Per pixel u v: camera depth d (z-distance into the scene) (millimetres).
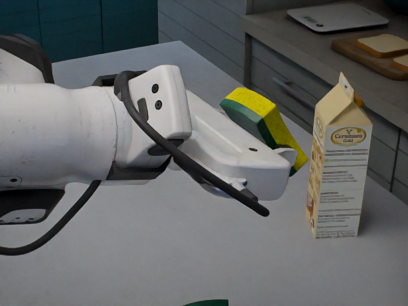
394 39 1591
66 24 3230
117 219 1188
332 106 1058
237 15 1879
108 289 1029
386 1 1836
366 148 1064
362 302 1005
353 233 1142
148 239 1139
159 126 567
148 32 3443
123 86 571
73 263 1081
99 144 575
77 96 582
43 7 3141
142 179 612
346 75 1478
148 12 3394
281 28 1737
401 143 1410
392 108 1356
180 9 2204
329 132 1045
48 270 1065
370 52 1540
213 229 1165
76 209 590
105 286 1035
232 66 1970
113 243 1128
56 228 586
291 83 1743
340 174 1083
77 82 1695
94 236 1144
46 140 547
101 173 589
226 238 1143
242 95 699
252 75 1915
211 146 608
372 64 1500
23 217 630
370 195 1258
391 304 1001
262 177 602
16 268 1068
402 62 1466
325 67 1532
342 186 1094
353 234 1143
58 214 1199
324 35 1696
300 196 1254
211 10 2011
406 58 1487
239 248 1120
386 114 1377
